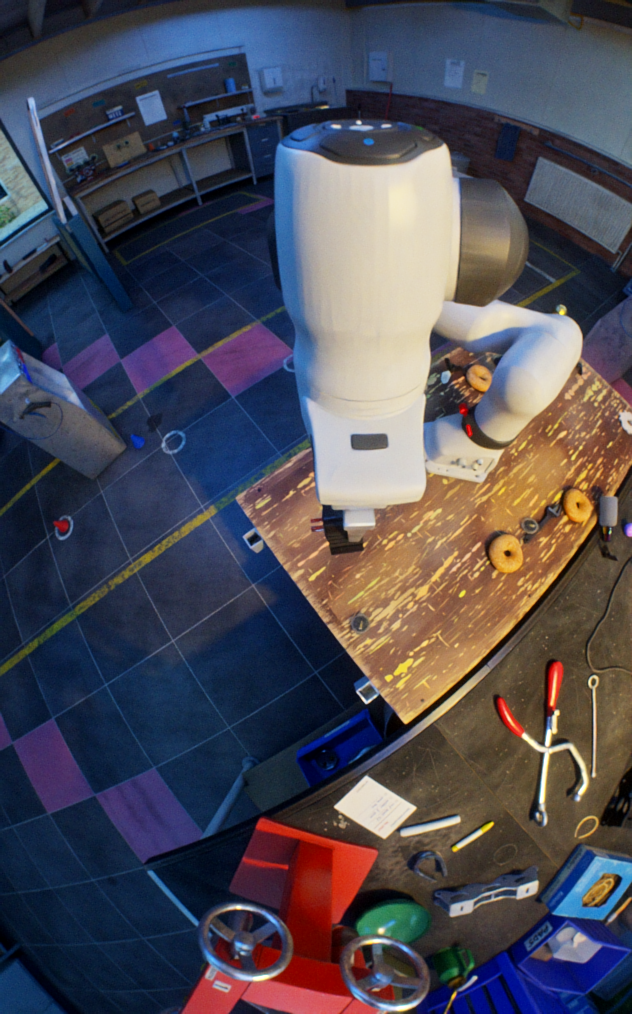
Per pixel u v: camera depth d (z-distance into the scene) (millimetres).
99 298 2545
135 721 1242
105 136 2083
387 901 353
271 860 439
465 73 1690
